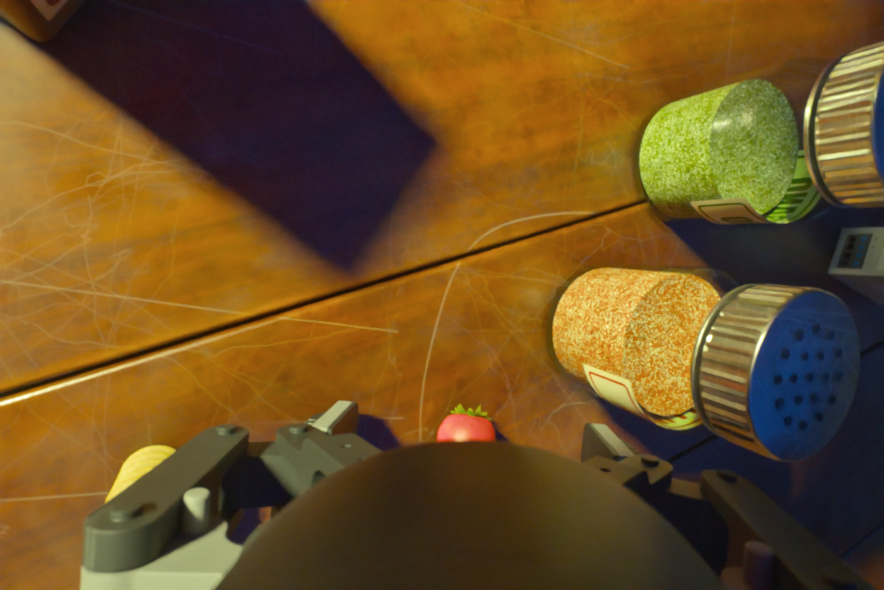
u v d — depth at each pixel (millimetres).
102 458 164
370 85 185
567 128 222
